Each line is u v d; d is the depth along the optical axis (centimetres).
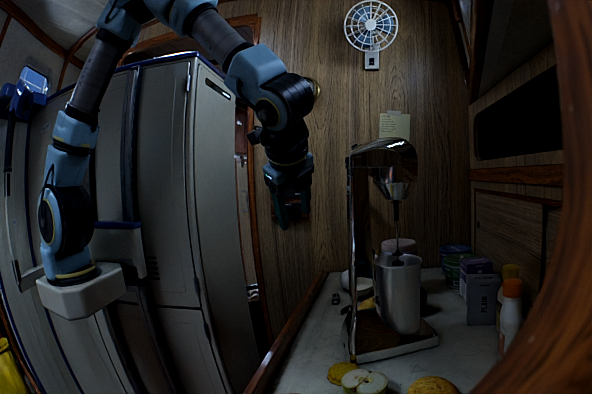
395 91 99.4
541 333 6.1
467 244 105.1
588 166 5.8
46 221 19.0
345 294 79.8
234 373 52.6
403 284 50.8
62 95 33.3
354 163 47.9
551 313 6.1
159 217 44.1
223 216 60.9
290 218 94.9
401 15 98.2
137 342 42.0
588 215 5.7
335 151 98.1
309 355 48.9
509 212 72.2
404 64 99.3
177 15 29.3
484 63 60.2
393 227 101.7
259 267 95.8
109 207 40.4
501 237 77.7
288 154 41.5
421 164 101.8
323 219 98.7
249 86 34.1
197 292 46.3
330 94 96.8
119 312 40.9
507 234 73.6
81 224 26.9
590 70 5.4
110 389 37.3
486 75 68.3
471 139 100.4
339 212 99.2
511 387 5.8
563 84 6.5
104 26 23.1
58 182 22.0
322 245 99.1
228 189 64.8
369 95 98.5
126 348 40.4
